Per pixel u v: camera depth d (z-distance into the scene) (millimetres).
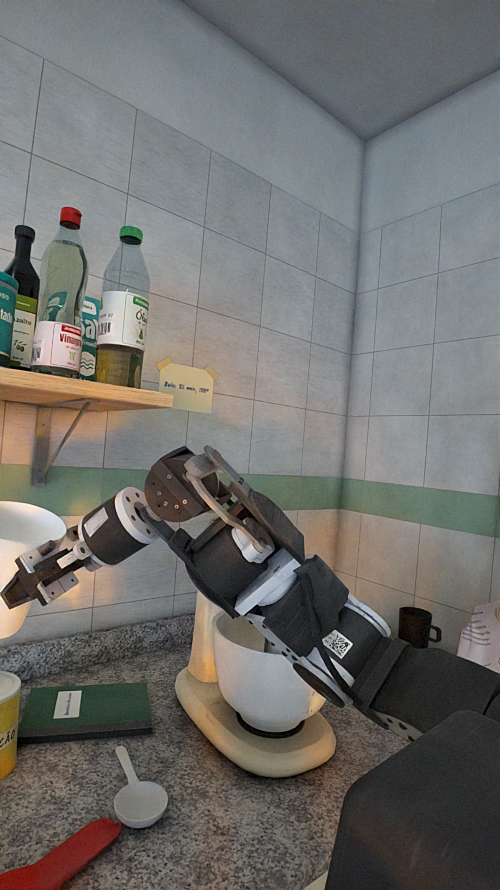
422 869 133
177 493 387
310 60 1172
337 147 1394
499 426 1089
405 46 1101
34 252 854
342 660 392
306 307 1323
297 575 384
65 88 871
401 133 1369
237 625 825
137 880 469
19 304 741
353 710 850
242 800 601
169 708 810
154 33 991
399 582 1272
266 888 472
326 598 391
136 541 401
